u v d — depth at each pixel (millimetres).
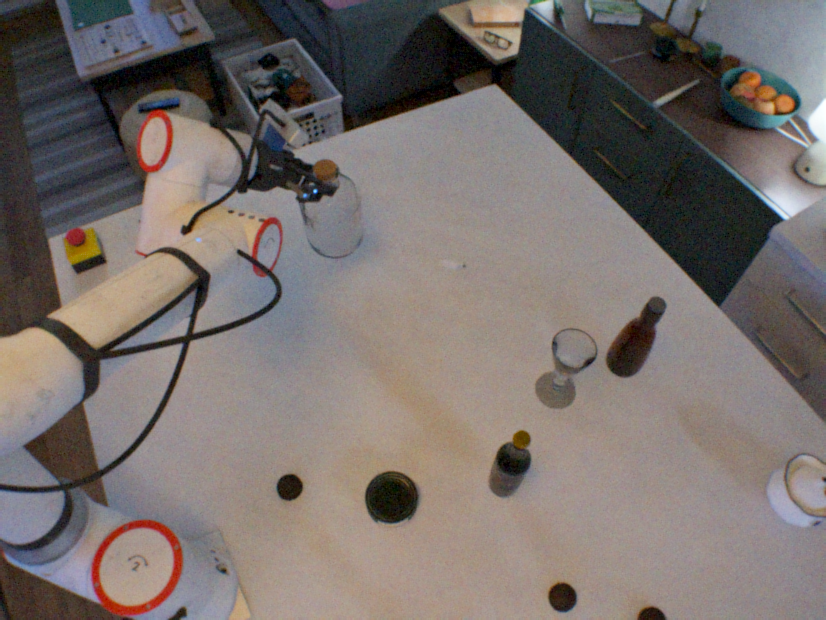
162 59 2506
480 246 1280
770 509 953
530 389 1085
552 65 2036
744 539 925
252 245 716
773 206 1483
